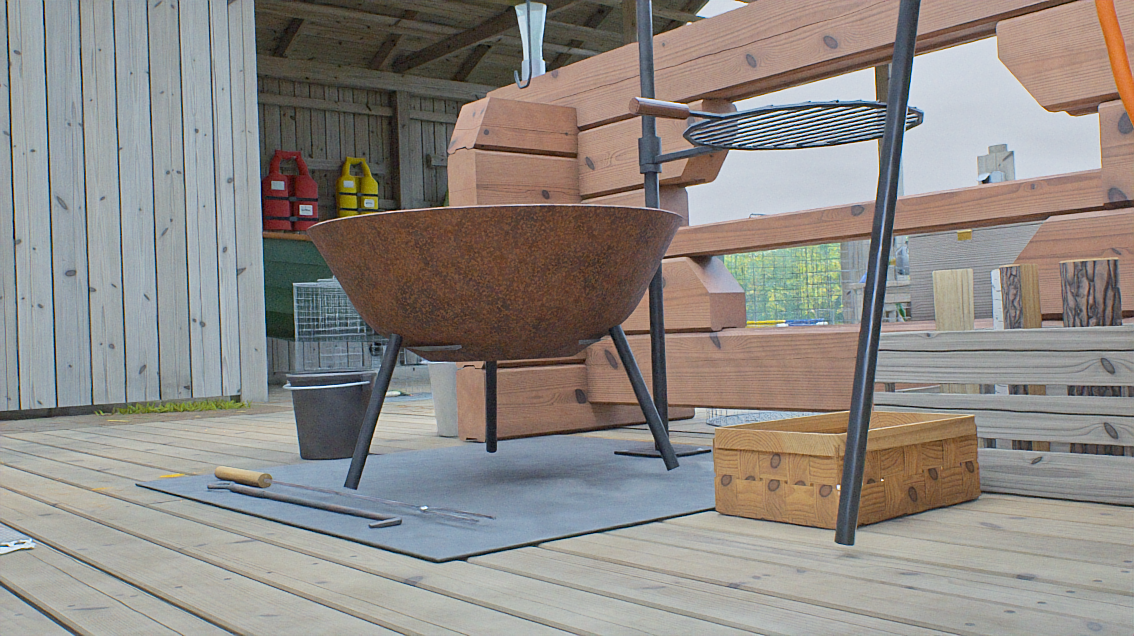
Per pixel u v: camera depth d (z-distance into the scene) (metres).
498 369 2.484
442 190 9.219
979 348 1.494
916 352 1.570
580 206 1.569
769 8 2.179
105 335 4.211
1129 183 1.648
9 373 3.995
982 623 0.857
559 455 2.108
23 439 3.124
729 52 2.263
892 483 1.320
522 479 1.779
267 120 8.260
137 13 4.332
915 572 1.042
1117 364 1.352
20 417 4.184
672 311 2.409
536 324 1.650
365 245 1.622
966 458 1.423
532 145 2.562
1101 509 1.344
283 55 8.250
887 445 1.312
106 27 4.256
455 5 7.524
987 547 1.143
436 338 1.683
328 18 7.717
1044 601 0.918
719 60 2.285
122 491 1.874
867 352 1.114
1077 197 1.721
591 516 1.394
